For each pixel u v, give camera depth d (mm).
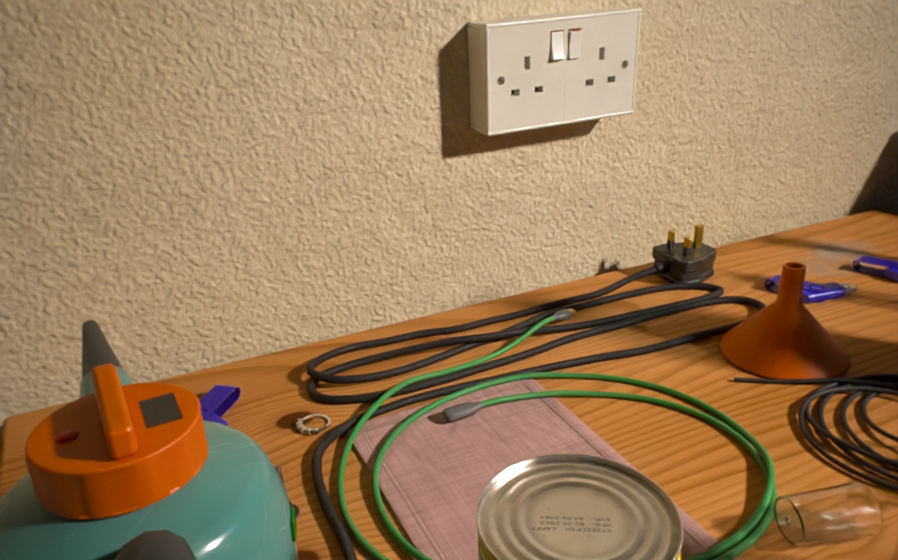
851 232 838
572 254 770
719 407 544
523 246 741
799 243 816
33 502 325
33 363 589
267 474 352
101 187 565
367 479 485
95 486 302
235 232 617
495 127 643
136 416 333
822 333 584
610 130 736
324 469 496
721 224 841
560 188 735
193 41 557
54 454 311
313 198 634
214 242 613
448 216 694
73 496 305
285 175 618
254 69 580
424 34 626
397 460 497
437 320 683
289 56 588
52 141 543
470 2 633
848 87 846
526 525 296
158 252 598
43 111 535
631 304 698
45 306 578
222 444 358
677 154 781
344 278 672
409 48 625
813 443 497
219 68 570
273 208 623
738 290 717
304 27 585
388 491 470
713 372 586
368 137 636
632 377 583
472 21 640
